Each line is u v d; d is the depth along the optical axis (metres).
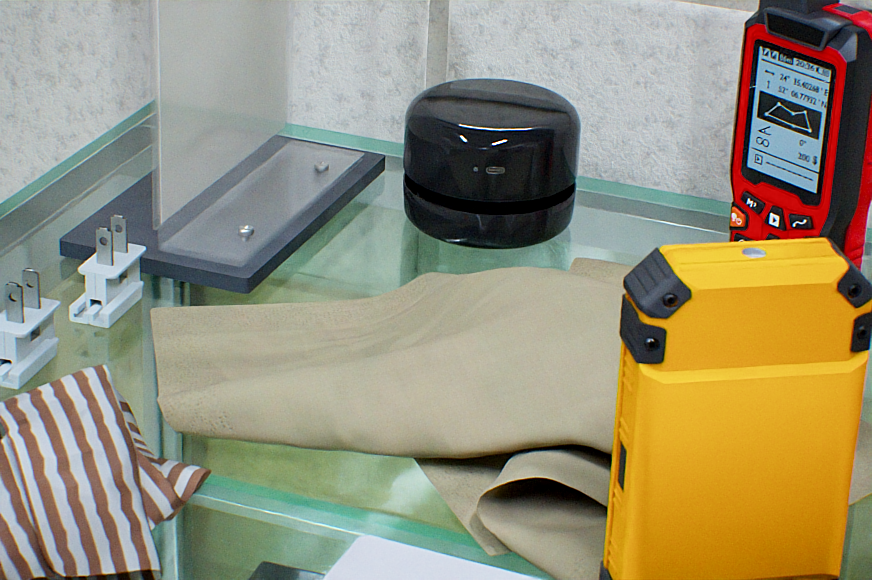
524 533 0.823
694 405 0.721
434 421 0.879
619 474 0.748
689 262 0.710
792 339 0.721
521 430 0.865
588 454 0.872
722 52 1.147
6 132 1.333
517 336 0.901
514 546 0.821
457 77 1.208
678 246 0.721
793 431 0.733
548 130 1.066
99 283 0.993
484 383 0.885
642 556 0.744
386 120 1.235
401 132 1.234
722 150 1.168
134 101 1.291
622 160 1.192
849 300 0.718
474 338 0.904
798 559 0.756
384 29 1.213
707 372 0.719
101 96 1.298
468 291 0.950
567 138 1.073
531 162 1.062
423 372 0.894
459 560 0.809
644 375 0.715
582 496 0.867
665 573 0.748
